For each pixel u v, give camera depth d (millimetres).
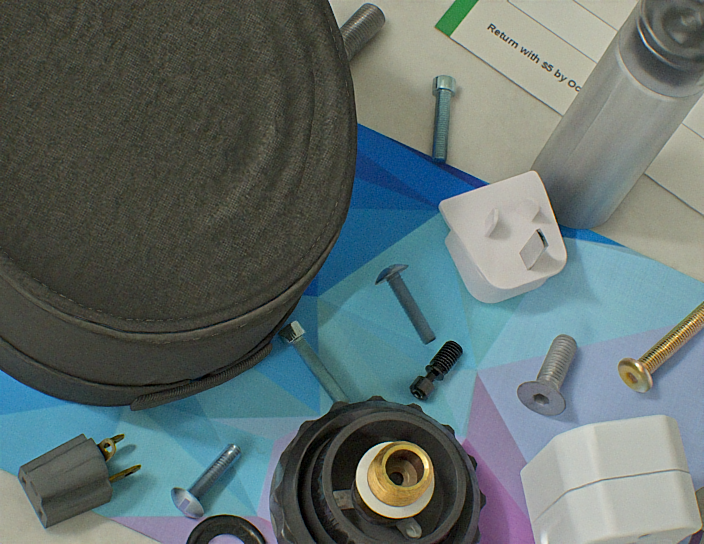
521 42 814
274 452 725
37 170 633
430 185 780
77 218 634
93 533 700
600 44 822
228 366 700
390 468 686
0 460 702
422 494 679
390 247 766
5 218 626
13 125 633
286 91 665
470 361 755
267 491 718
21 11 639
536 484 713
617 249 786
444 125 785
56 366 683
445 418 744
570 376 761
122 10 651
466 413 746
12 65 636
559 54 816
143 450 715
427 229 772
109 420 716
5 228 626
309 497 696
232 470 719
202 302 643
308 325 747
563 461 687
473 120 797
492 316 764
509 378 755
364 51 799
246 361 708
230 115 658
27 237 627
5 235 626
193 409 724
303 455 701
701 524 688
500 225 754
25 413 711
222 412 726
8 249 626
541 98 806
